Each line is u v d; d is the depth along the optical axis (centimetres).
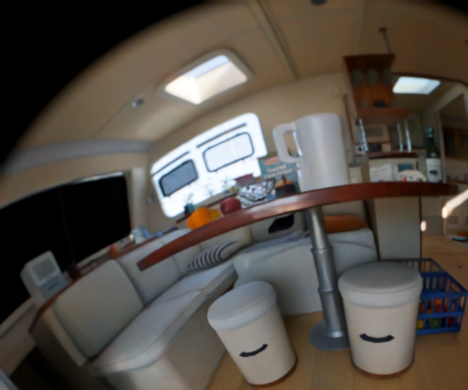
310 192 37.7
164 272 127.8
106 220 112.1
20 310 49.6
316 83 82.8
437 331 102.8
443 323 104.5
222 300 80.7
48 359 80.7
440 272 104.2
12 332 46.2
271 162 80.4
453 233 260.3
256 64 50.0
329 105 99.5
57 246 70.3
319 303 135.9
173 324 81.4
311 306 137.8
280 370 96.0
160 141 103.7
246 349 82.5
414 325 75.5
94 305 72.7
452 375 83.0
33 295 48.5
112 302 83.2
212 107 88.5
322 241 82.8
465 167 206.5
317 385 94.3
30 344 63.5
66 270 88.3
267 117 107.0
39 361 83.6
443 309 99.2
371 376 90.4
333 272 93.1
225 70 53.2
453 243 219.8
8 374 43.1
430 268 128.3
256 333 79.6
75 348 75.0
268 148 129.7
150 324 82.9
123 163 90.7
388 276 66.5
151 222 169.2
